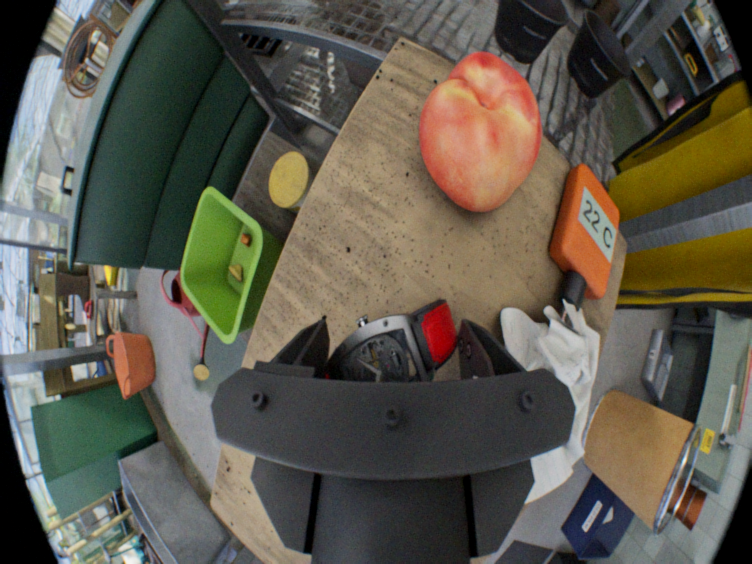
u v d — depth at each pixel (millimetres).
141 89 161
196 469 993
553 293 171
